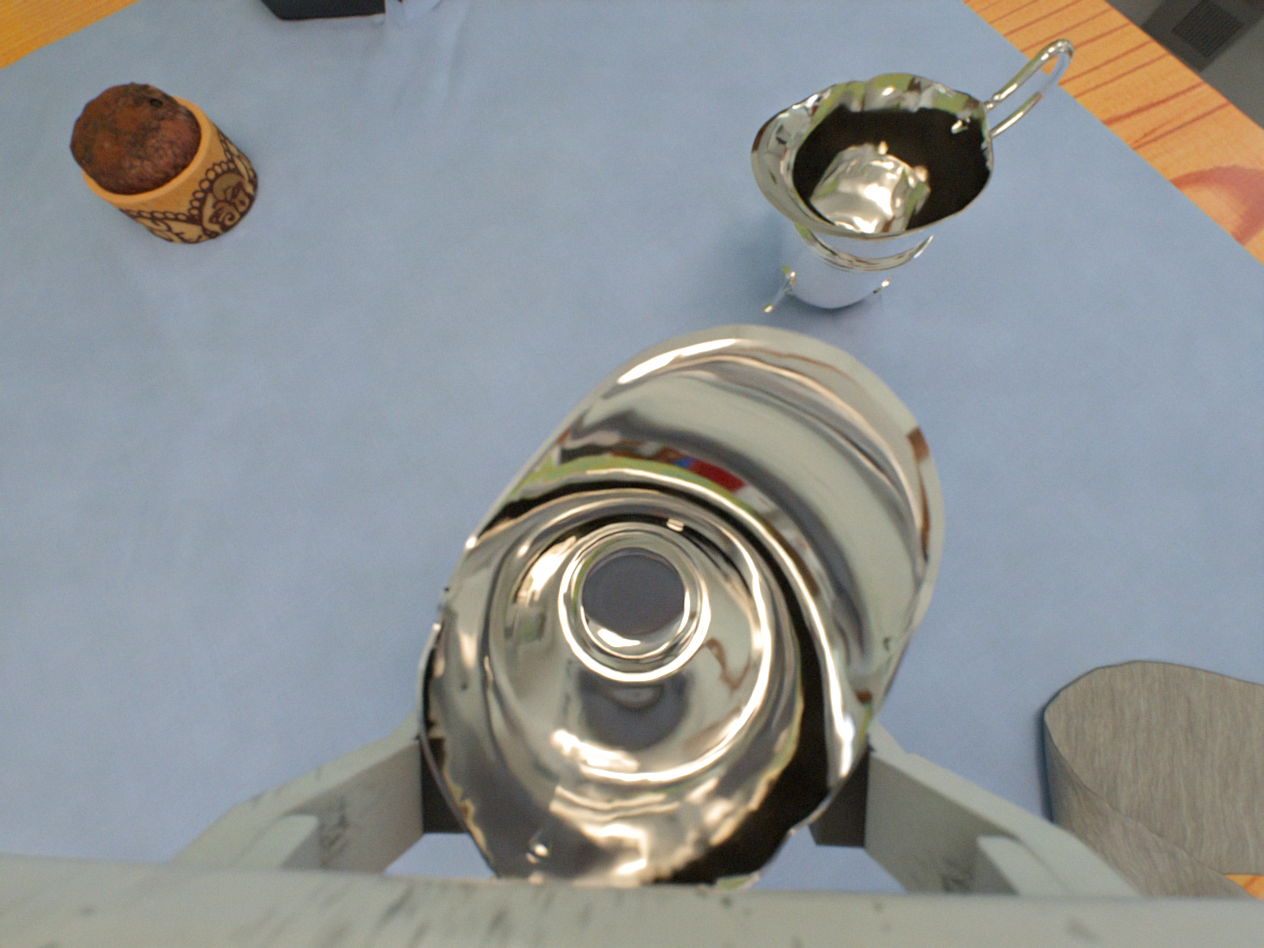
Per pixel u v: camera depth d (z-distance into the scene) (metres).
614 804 0.079
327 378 0.219
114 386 0.220
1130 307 0.219
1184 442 0.204
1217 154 0.238
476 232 0.235
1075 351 0.214
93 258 0.236
